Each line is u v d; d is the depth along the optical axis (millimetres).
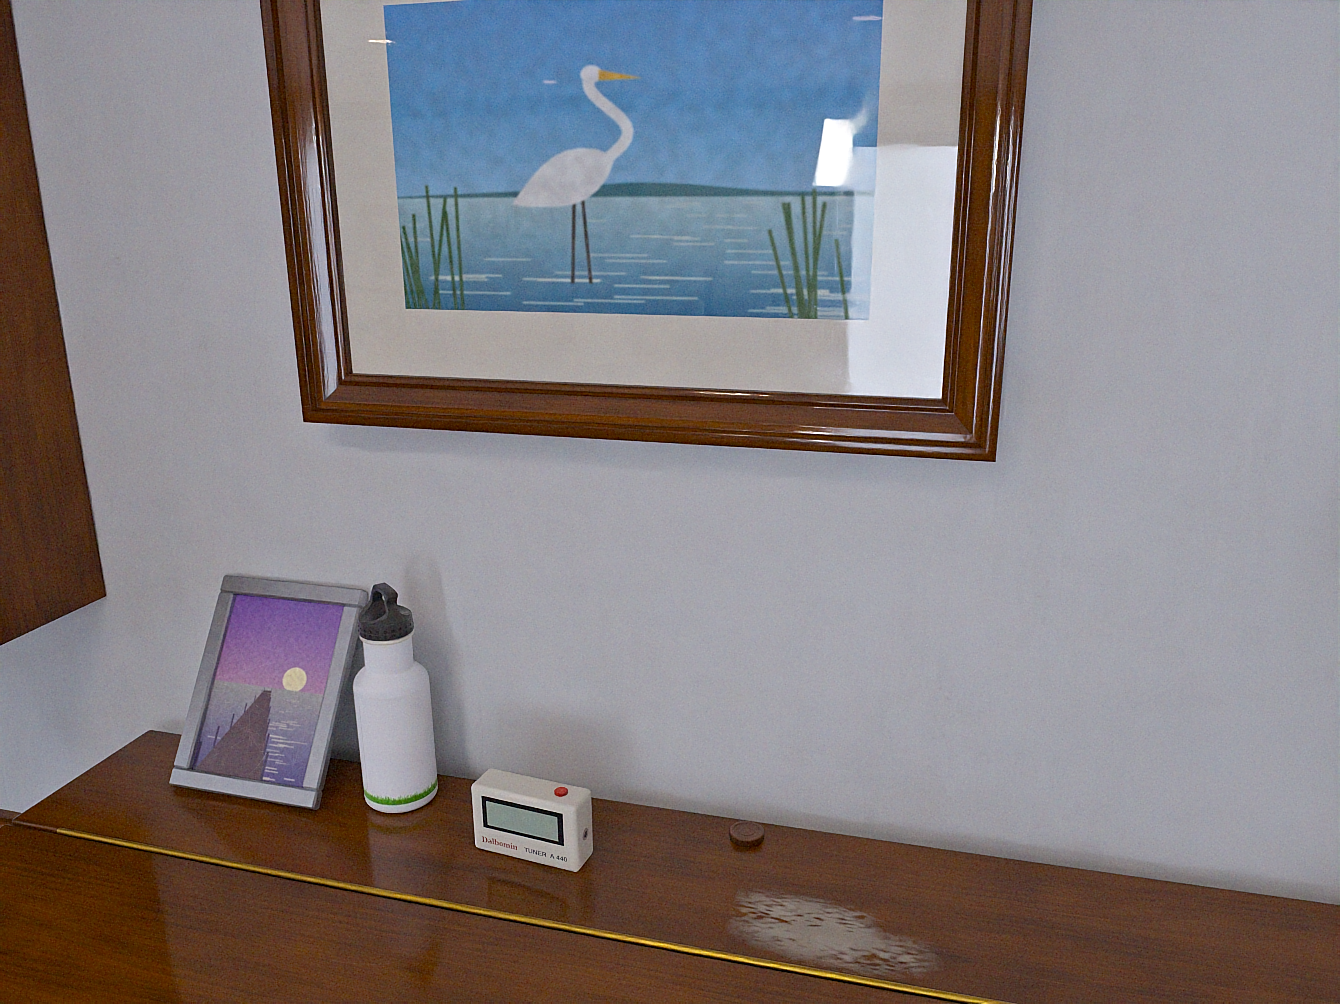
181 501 1098
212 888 892
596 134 853
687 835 966
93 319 1064
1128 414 828
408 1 864
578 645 1019
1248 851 901
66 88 998
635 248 871
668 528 960
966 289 804
